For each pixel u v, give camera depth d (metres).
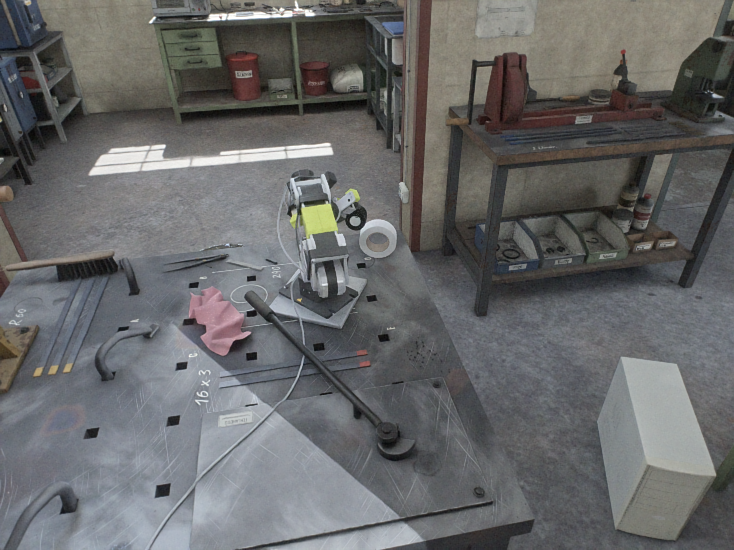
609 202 3.147
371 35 5.377
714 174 3.900
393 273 1.496
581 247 2.584
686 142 2.219
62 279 1.496
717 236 3.181
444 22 2.386
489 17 2.408
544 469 1.890
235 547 0.851
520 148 2.141
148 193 3.777
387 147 4.395
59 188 3.867
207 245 3.182
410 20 2.492
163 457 1.005
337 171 4.043
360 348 1.245
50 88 4.435
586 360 2.337
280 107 5.357
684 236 3.187
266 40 5.220
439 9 2.350
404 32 2.643
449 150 2.716
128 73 5.158
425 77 2.510
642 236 2.729
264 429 1.043
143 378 1.175
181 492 0.944
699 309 2.616
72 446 1.029
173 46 4.578
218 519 0.891
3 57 4.088
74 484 0.960
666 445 1.546
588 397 2.162
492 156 2.137
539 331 2.500
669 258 2.633
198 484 0.946
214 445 1.014
